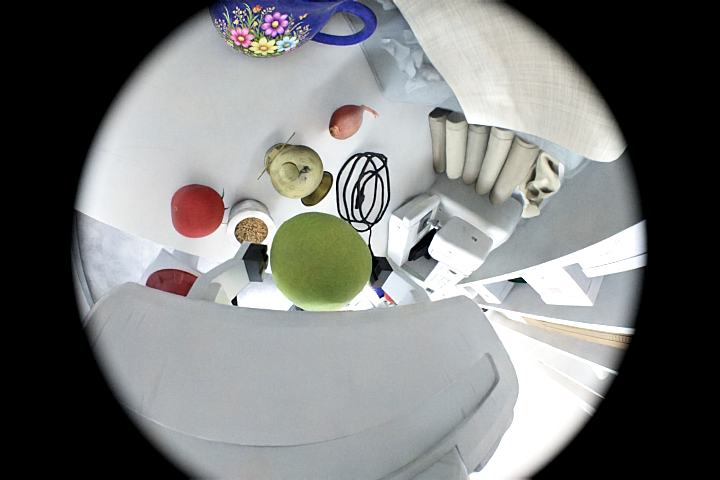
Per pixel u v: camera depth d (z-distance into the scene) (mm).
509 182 191
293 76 89
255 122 105
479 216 368
